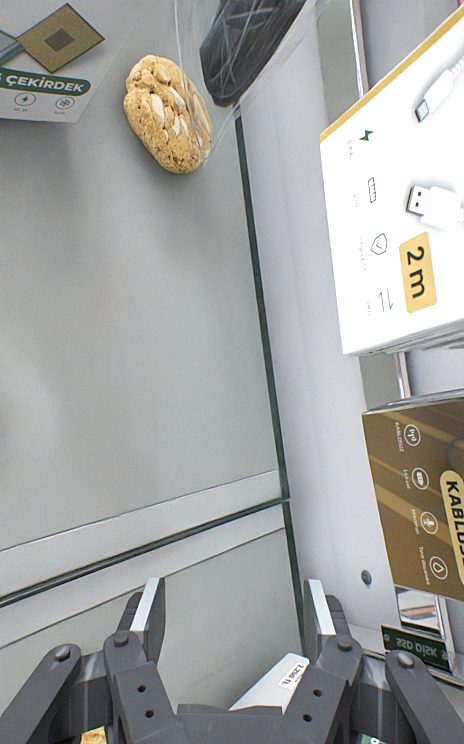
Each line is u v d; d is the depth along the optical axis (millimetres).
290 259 396
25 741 132
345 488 367
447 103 144
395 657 159
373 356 317
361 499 356
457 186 142
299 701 133
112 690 149
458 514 190
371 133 165
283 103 394
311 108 373
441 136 145
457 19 142
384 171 161
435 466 195
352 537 365
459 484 188
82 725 159
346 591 372
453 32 143
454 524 192
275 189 405
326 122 363
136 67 311
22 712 140
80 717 158
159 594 196
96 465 276
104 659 162
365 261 168
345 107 324
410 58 153
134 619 179
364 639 341
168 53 353
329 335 370
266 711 140
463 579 193
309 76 373
